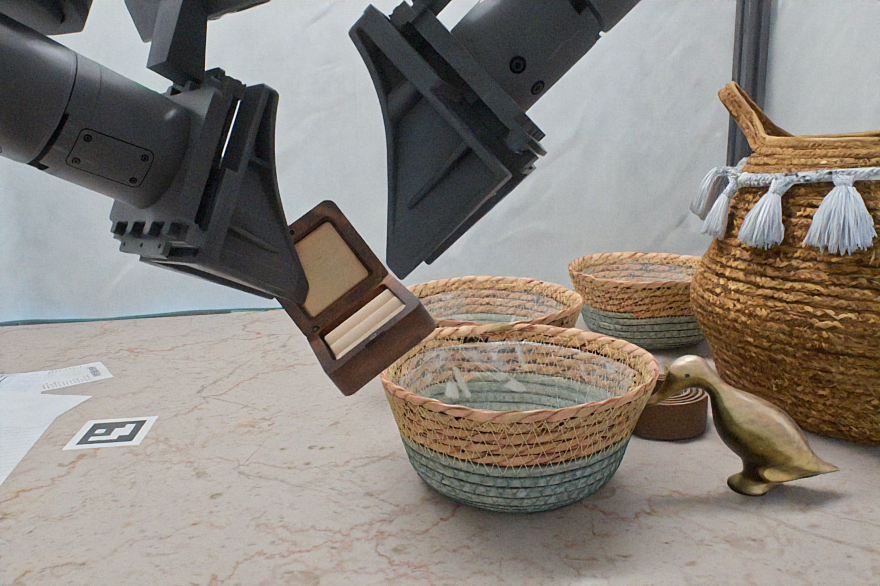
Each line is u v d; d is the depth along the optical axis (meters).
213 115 0.333
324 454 0.605
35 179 1.037
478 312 0.858
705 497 0.519
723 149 1.200
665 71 1.159
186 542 0.475
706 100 1.183
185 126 0.335
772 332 0.593
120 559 0.456
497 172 0.310
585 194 1.178
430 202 0.338
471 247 1.158
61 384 0.794
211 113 0.332
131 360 0.880
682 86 1.171
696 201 0.733
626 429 0.493
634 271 1.013
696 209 0.732
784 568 0.431
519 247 1.186
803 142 0.602
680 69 1.164
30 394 0.761
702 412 0.621
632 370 0.561
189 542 0.474
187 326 1.039
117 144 0.310
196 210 0.330
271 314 1.101
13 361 0.885
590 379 0.607
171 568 0.445
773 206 0.592
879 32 0.903
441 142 0.330
